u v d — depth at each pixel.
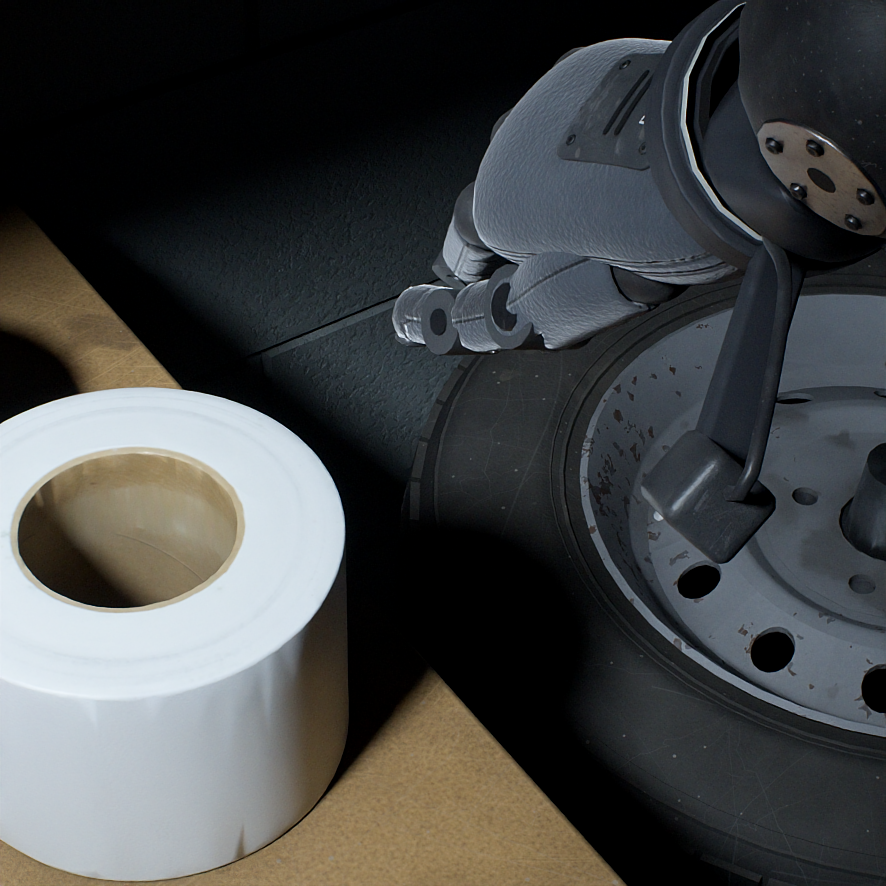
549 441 1.129
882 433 1.186
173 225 1.179
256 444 0.749
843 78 0.356
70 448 0.744
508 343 0.534
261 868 0.738
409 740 0.784
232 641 0.678
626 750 0.975
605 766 0.974
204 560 0.773
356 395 1.365
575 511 1.098
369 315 1.327
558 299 0.511
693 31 0.441
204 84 1.130
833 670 1.053
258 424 0.757
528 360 1.180
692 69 0.438
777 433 1.172
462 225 0.539
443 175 1.289
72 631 0.679
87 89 1.085
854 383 1.239
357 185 1.249
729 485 0.392
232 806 0.717
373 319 1.330
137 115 1.115
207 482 0.741
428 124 1.254
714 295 1.233
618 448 1.154
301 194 1.225
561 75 0.528
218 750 0.692
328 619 0.706
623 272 0.496
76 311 0.969
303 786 0.742
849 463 1.166
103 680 0.664
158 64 1.104
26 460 0.739
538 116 0.521
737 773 0.962
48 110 1.078
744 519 0.395
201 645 0.676
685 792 0.958
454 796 0.765
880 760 0.970
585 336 0.525
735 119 0.418
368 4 1.167
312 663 0.705
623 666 1.007
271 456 0.744
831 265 0.445
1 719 0.683
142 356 0.946
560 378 1.165
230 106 1.151
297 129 1.192
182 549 0.775
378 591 1.511
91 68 1.078
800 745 0.974
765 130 0.377
